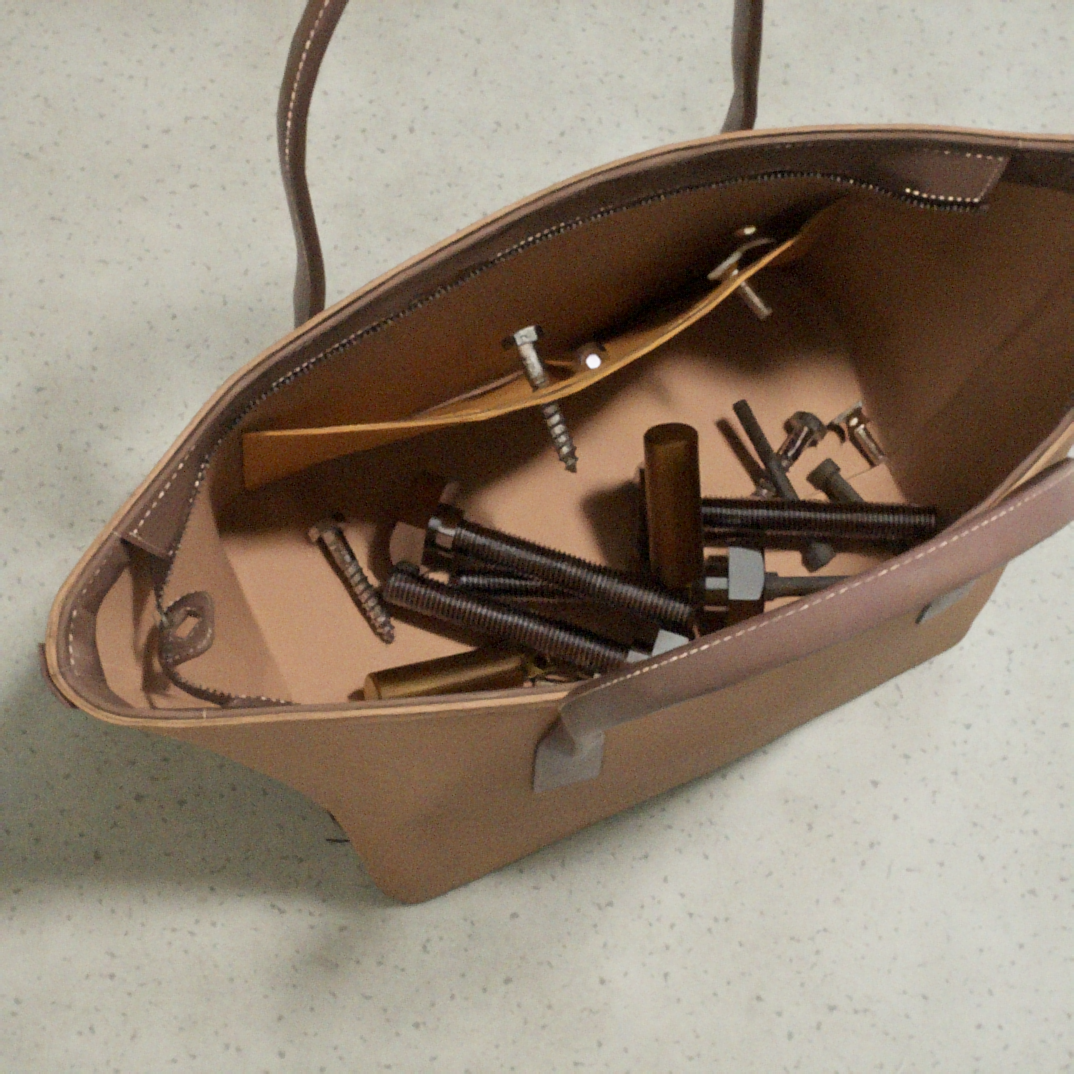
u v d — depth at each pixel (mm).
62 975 963
